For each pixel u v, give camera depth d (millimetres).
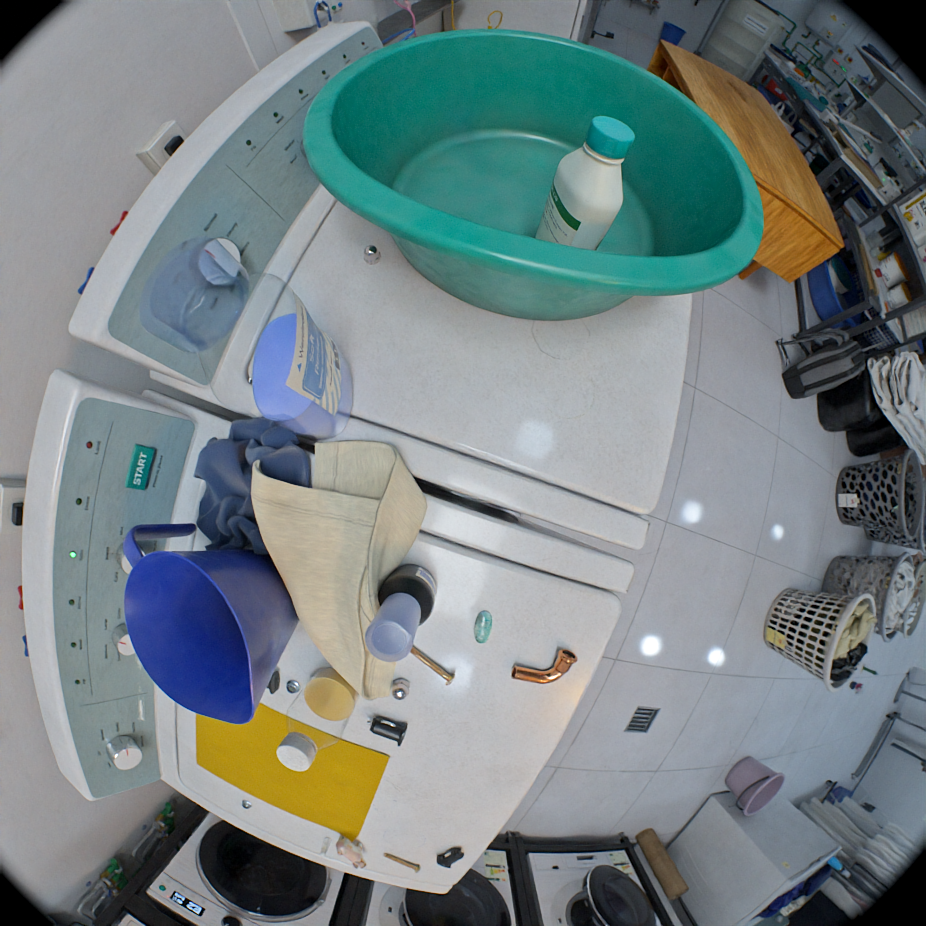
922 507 741
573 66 250
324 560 326
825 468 1286
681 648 1235
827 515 1268
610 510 356
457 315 369
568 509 355
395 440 360
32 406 306
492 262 193
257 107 235
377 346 367
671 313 371
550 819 1170
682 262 189
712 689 1215
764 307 1347
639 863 873
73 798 264
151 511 320
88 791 172
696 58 719
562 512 355
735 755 1174
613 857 952
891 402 794
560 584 350
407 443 360
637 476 357
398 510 319
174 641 249
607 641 346
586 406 362
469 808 328
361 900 599
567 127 351
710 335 1330
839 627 749
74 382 207
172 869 377
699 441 1296
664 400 363
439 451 360
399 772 333
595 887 650
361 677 307
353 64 210
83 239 288
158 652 225
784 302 1353
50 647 187
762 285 1357
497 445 360
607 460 359
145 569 221
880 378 857
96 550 254
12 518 264
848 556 1155
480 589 350
